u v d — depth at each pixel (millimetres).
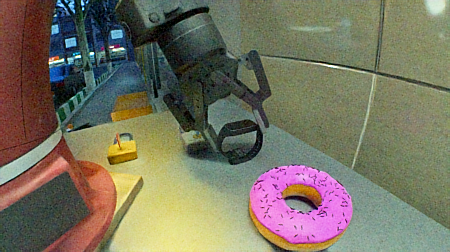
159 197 212
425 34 146
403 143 202
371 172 257
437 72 145
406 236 123
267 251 144
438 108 151
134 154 284
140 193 218
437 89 149
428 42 146
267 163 267
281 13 368
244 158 280
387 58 202
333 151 329
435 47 140
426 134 170
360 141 273
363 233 141
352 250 128
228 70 218
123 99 2070
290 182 186
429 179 168
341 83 286
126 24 172
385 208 160
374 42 213
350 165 296
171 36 187
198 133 307
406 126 195
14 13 77
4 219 80
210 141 261
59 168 123
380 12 190
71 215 130
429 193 168
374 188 192
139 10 160
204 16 190
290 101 415
